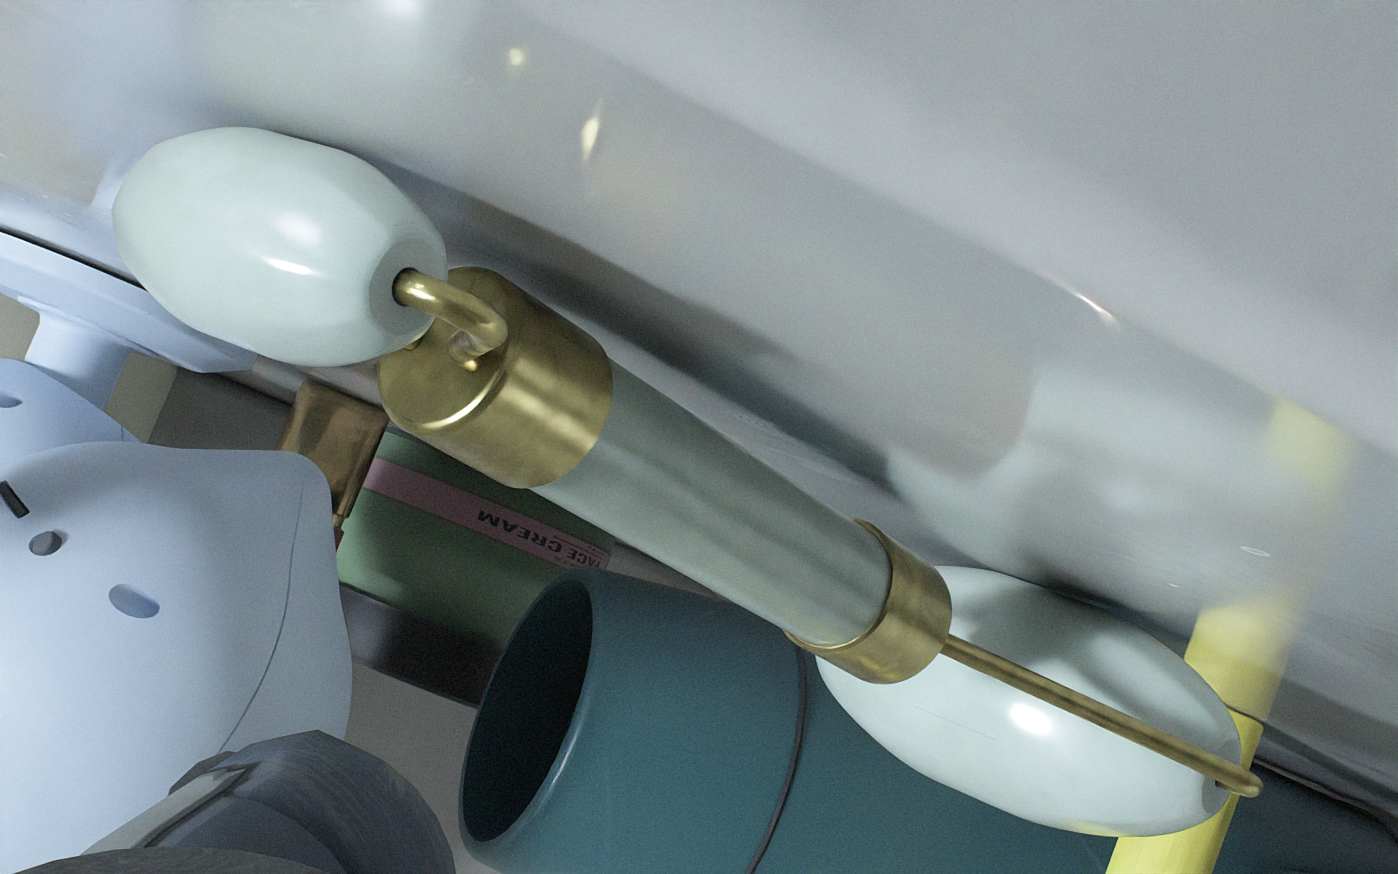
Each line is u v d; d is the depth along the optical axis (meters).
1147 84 0.109
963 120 0.105
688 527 0.193
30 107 0.198
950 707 0.249
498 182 0.145
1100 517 0.187
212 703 0.297
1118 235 0.109
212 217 0.149
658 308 0.170
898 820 0.357
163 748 0.294
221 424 0.527
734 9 0.101
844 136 0.105
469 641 0.455
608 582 0.362
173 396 0.523
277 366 0.416
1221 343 0.114
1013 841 0.363
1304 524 0.152
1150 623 0.254
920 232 0.113
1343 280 0.114
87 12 0.143
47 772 0.290
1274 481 0.141
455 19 0.108
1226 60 0.111
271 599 0.308
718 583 0.203
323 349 0.149
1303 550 0.163
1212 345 0.114
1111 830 0.244
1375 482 0.129
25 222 0.321
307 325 0.146
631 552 0.568
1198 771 0.233
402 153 0.148
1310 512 0.147
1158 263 0.110
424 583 0.455
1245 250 0.111
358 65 0.127
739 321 0.161
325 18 0.118
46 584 0.294
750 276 0.143
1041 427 0.155
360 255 0.144
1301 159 0.112
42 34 0.158
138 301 0.348
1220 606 0.214
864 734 0.360
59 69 0.171
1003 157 0.107
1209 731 0.238
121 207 0.158
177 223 0.151
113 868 0.077
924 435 0.181
